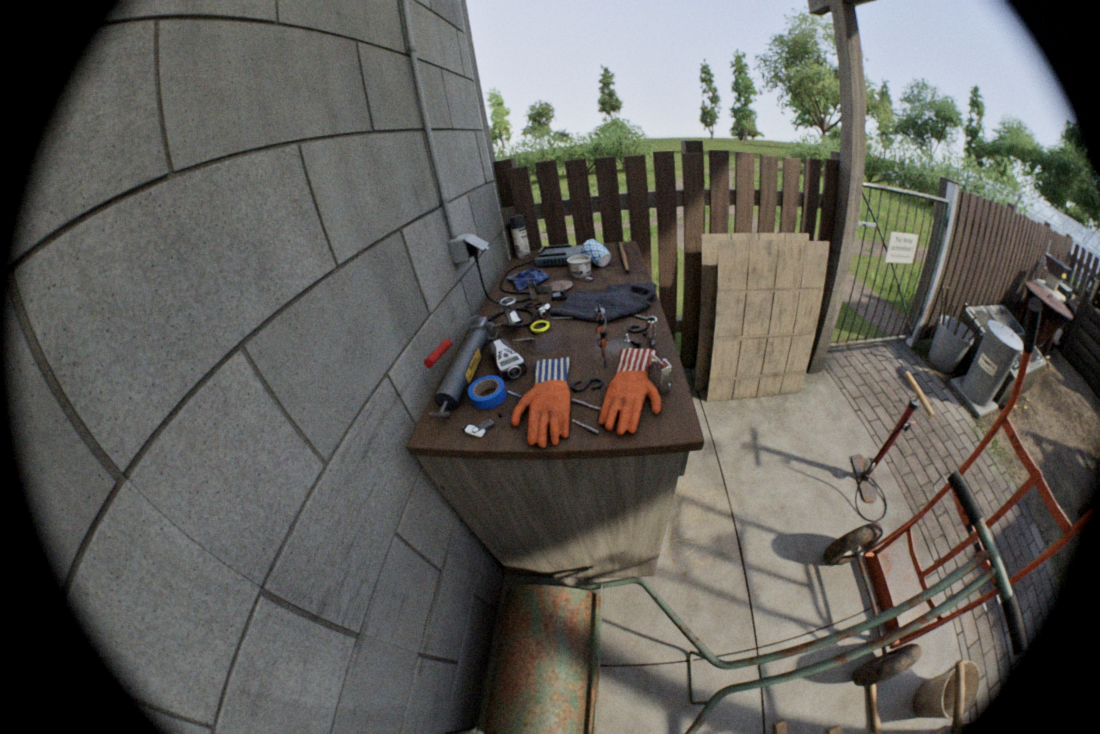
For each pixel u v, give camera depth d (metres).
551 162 1.365
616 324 0.908
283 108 0.329
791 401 1.606
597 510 0.723
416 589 0.599
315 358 0.456
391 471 0.618
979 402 0.979
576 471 0.631
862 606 0.638
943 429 1.059
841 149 1.080
